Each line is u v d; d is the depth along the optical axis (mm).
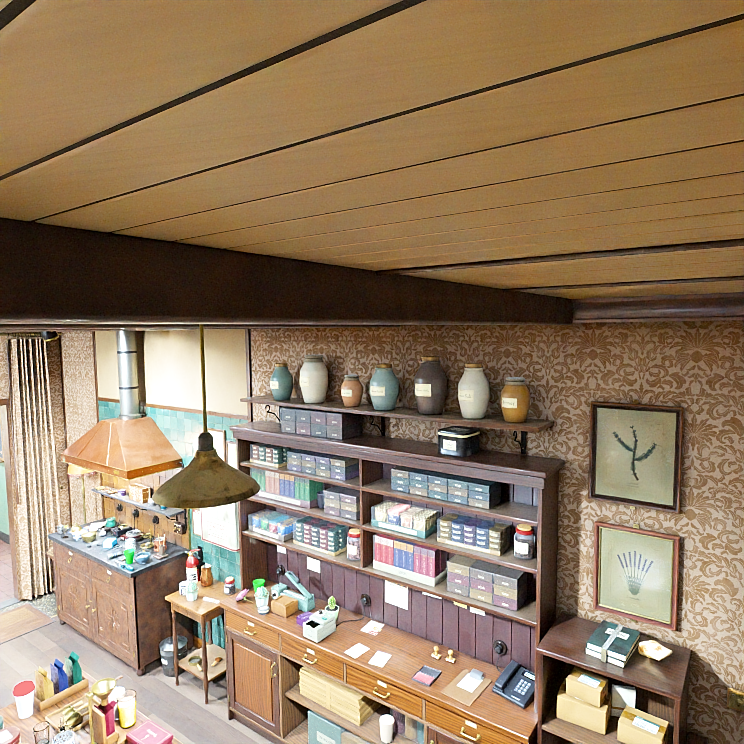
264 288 971
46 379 5627
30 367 5503
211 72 284
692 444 2402
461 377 3047
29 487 5514
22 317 654
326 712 3342
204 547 4575
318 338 3652
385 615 3461
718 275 1458
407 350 3243
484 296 1752
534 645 2883
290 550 3931
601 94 316
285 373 3643
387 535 3109
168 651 4307
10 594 5747
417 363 3210
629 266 1221
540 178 495
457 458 2776
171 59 270
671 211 641
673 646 2477
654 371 2470
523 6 229
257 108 332
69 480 5941
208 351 4352
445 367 3100
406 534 3074
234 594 3878
